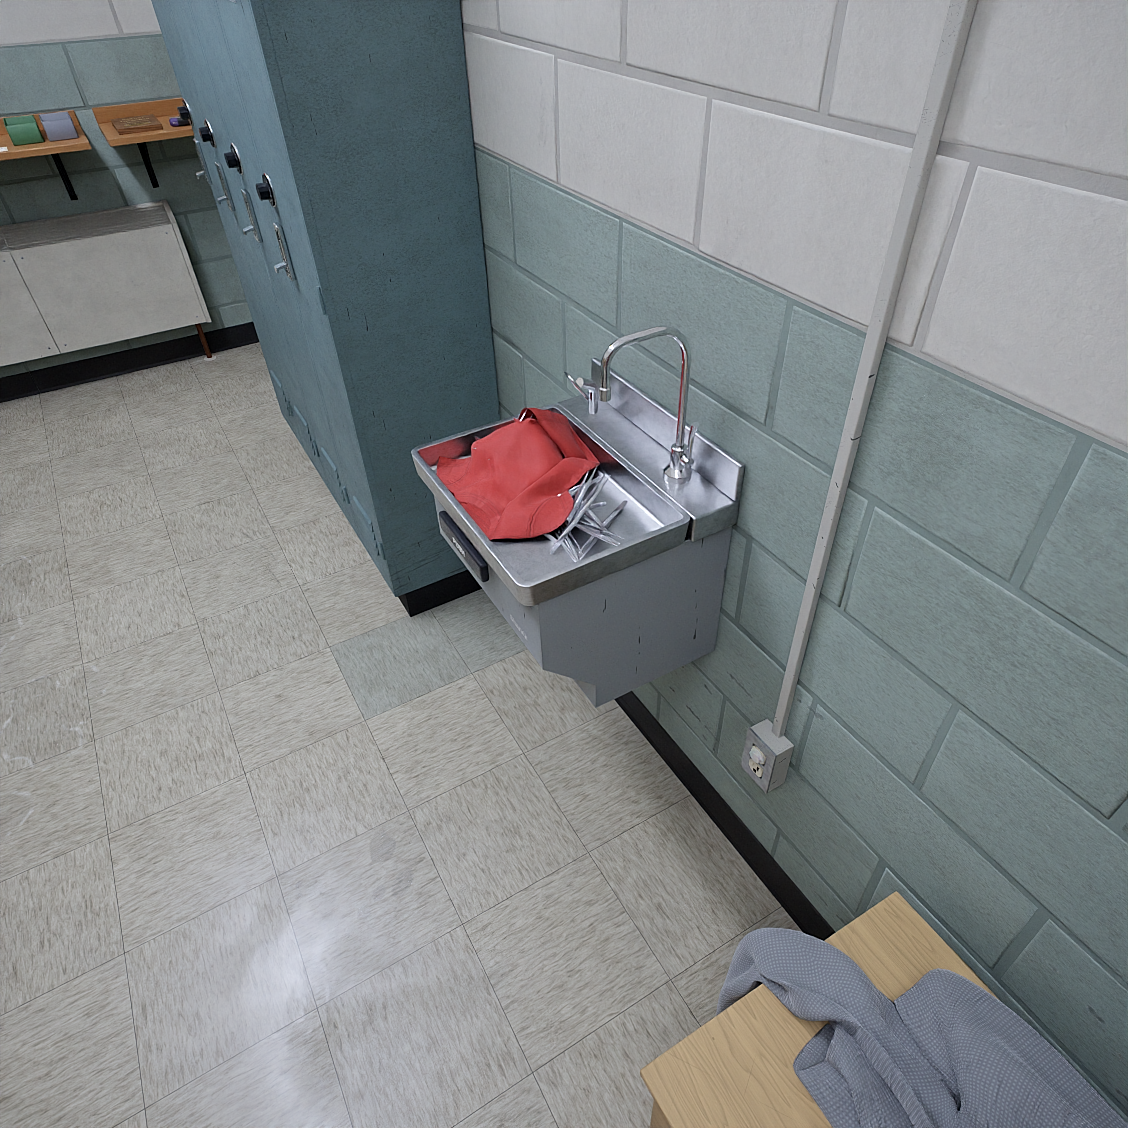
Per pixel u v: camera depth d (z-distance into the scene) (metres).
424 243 1.703
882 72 0.801
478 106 1.569
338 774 1.907
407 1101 1.396
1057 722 0.890
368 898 1.672
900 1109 0.947
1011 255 0.751
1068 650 0.845
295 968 1.571
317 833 1.791
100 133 3.046
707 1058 1.026
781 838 1.544
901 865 1.238
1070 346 0.734
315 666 2.176
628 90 1.153
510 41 1.388
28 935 1.646
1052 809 0.942
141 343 3.519
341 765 1.926
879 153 0.833
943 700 1.032
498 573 1.196
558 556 1.237
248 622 2.317
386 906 1.657
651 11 1.055
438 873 1.708
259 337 2.802
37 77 2.875
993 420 0.827
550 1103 1.386
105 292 3.241
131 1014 1.522
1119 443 0.728
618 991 1.517
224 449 3.045
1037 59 0.678
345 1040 1.472
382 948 1.593
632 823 1.781
